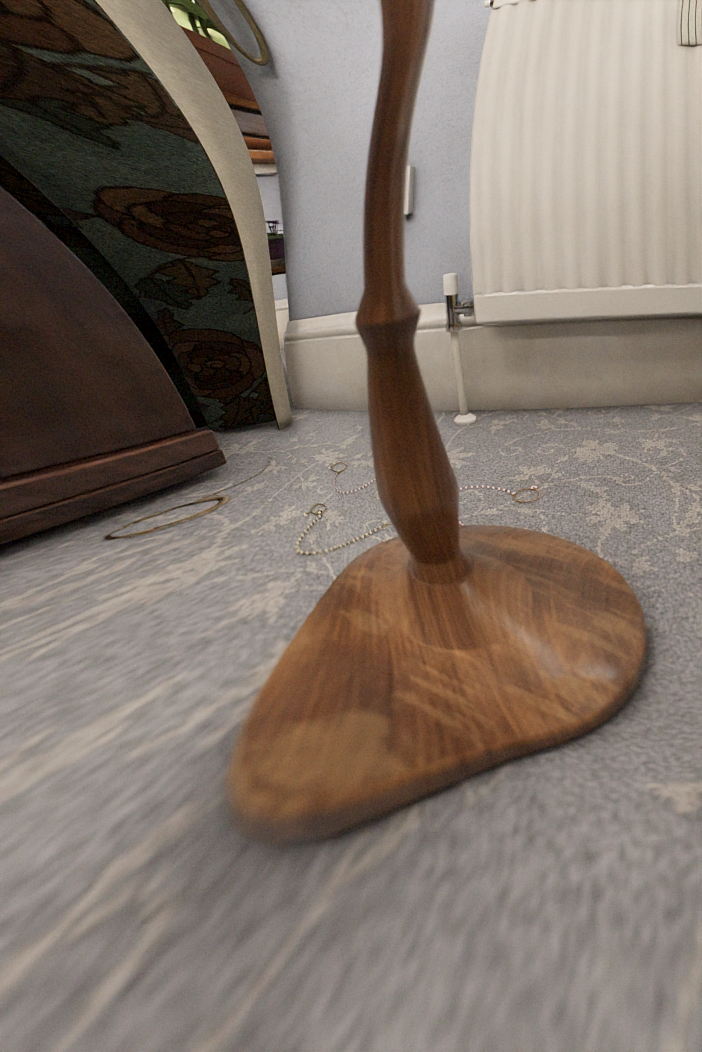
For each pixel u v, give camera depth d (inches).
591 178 29.81
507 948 6.66
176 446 19.28
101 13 22.60
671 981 6.35
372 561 14.28
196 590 13.60
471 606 12.13
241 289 25.54
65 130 22.07
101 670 11.80
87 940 8.04
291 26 26.54
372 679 9.14
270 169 49.27
